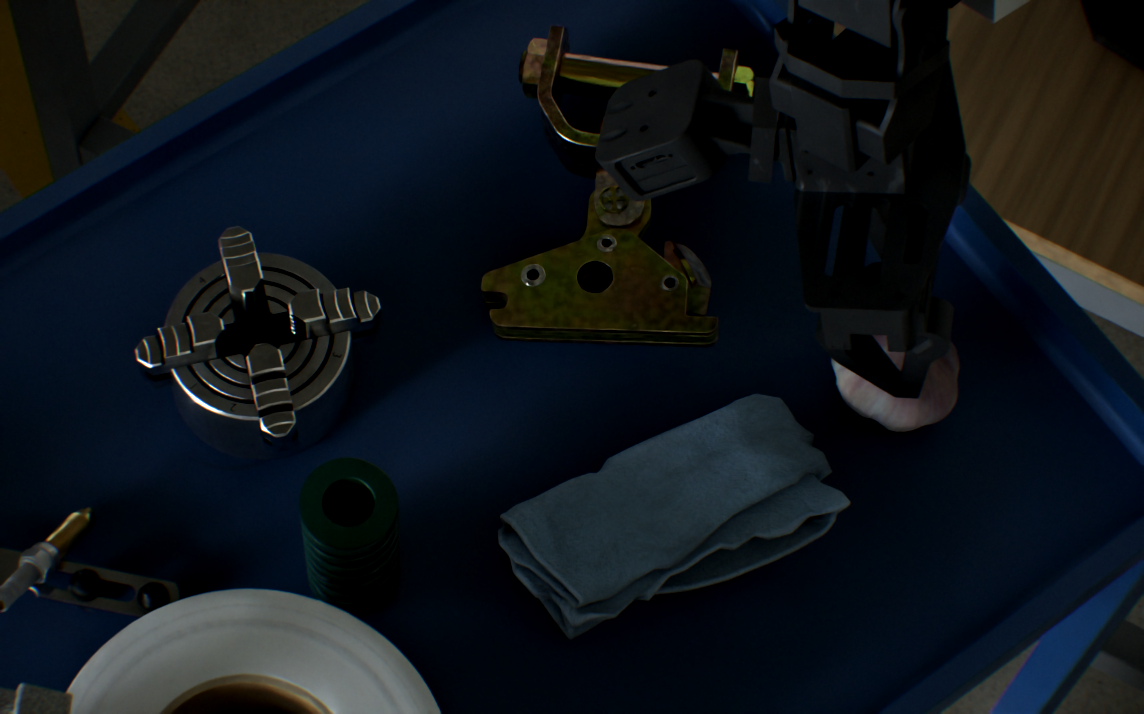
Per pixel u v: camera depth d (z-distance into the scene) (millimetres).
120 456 1033
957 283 1090
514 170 1106
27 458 1030
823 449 1049
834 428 1054
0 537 1013
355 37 1114
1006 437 1056
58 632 995
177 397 1025
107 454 1033
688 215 1099
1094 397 1065
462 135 1113
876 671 1004
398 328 1067
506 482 1036
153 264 1076
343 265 1080
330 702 877
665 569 986
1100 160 1350
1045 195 1338
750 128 947
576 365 1062
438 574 1015
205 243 1082
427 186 1100
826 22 920
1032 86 1371
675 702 994
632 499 991
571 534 980
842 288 917
